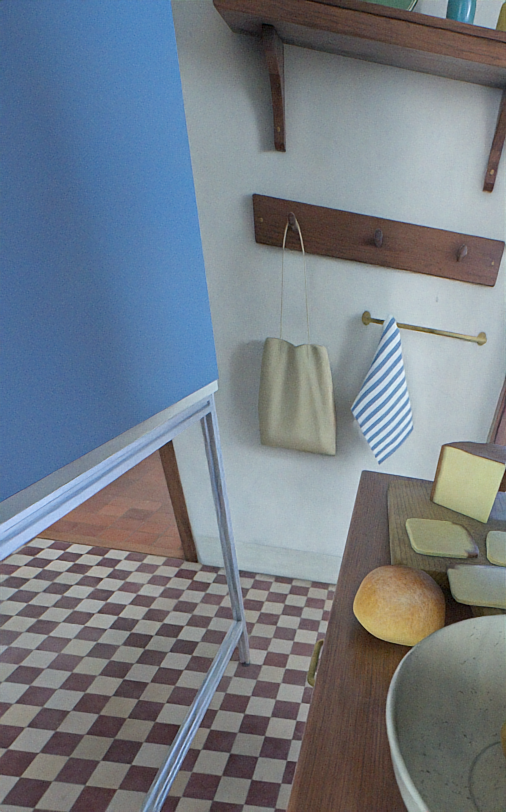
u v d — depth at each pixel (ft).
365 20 2.910
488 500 1.484
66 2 1.447
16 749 4.092
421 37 2.943
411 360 4.679
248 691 5.015
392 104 3.436
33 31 1.343
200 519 6.279
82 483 1.929
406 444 5.319
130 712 4.579
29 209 1.409
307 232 3.966
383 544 1.462
